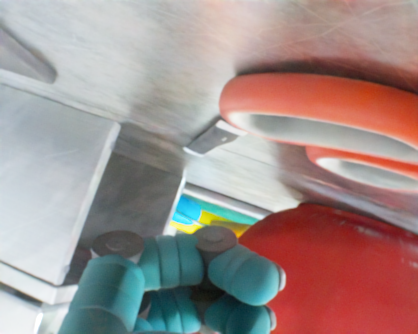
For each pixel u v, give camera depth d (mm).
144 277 157
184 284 162
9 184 344
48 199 338
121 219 586
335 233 349
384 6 86
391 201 270
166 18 130
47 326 369
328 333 304
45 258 333
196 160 396
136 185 590
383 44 100
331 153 163
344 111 120
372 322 305
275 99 133
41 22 171
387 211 308
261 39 122
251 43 127
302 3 97
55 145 344
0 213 341
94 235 587
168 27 136
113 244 159
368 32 98
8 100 354
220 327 161
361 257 331
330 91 123
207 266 161
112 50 176
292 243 354
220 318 160
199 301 163
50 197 339
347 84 122
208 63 155
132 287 146
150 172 590
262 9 106
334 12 95
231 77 160
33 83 307
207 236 165
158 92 216
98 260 152
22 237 337
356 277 322
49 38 189
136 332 109
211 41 135
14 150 347
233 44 132
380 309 309
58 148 343
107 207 590
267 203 539
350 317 307
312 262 336
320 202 379
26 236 336
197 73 169
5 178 345
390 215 319
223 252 159
